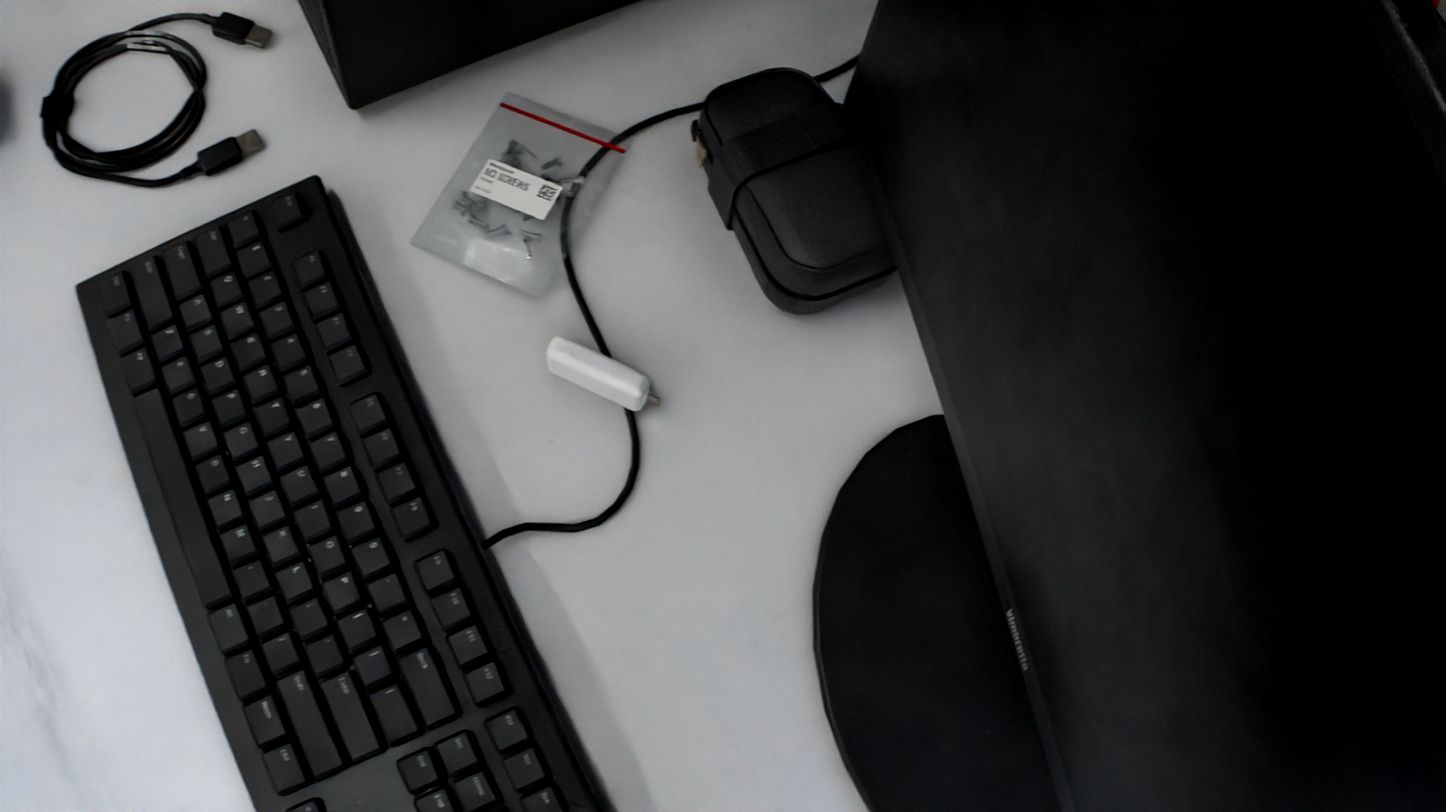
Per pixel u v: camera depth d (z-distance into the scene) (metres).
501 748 0.527
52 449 0.578
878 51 0.507
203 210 0.634
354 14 0.582
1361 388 0.252
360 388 0.587
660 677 0.571
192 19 0.676
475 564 0.560
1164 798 0.373
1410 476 0.239
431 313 0.626
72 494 0.571
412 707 0.533
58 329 0.601
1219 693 0.332
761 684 0.574
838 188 0.605
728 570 0.593
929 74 0.459
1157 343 0.336
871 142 0.539
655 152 0.674
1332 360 0.260
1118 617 0.389
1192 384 0.322
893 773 0.555
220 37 0.673
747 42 0.708
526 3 0.645
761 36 0.711
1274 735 0.306
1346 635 0.269
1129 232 0.340
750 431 0.620
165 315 0.589
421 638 0.542
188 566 0.550
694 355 0.632
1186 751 0.355
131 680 0.542
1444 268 0.219
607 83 0.688
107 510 0.570
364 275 0.630
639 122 0.676
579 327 0.632
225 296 0.594
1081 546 0.408
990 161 0.422
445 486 0.572
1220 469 0.315
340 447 0.570
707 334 0.637
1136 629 0.377
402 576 0.557
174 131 0.650
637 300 0.640
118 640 0.548
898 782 0.554
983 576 0.595
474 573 0.559
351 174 0.651
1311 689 0.286
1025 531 0.453
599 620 0.578
